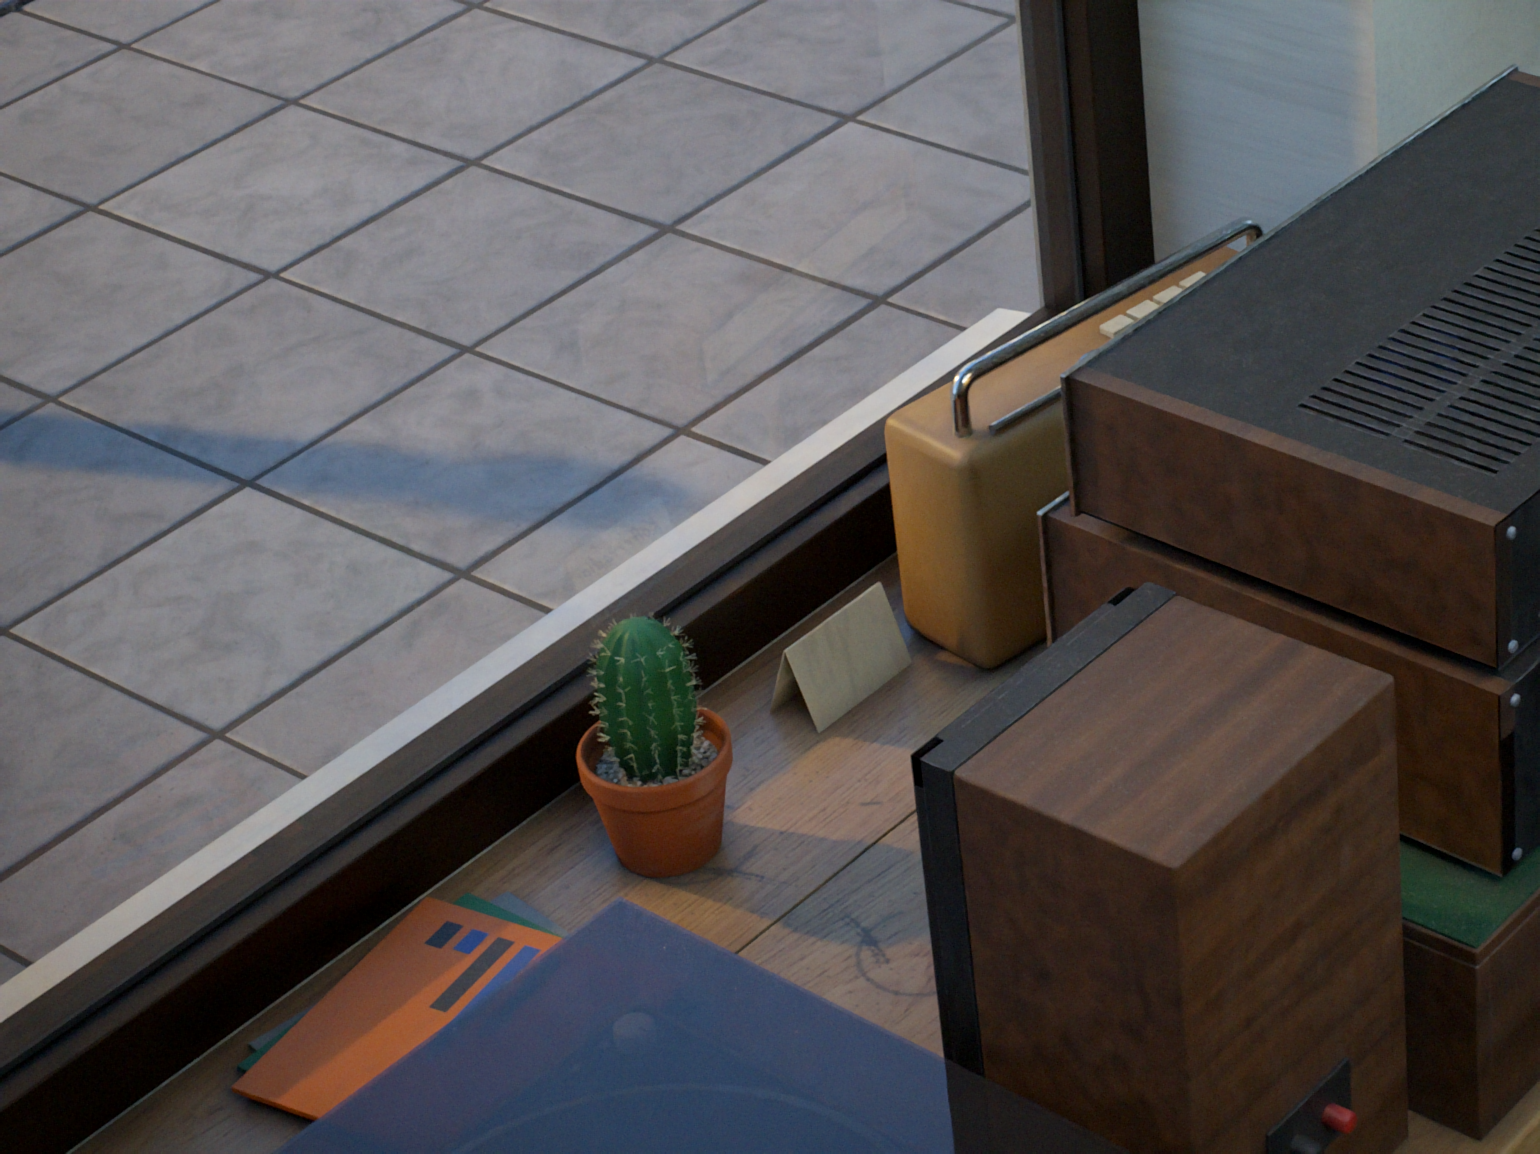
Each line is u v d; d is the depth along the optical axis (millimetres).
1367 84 2487
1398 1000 1959
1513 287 2207
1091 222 2629
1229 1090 1845
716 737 2268
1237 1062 1843
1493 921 1960
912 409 2376
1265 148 2570
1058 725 1849
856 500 2495
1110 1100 1859
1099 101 2580
